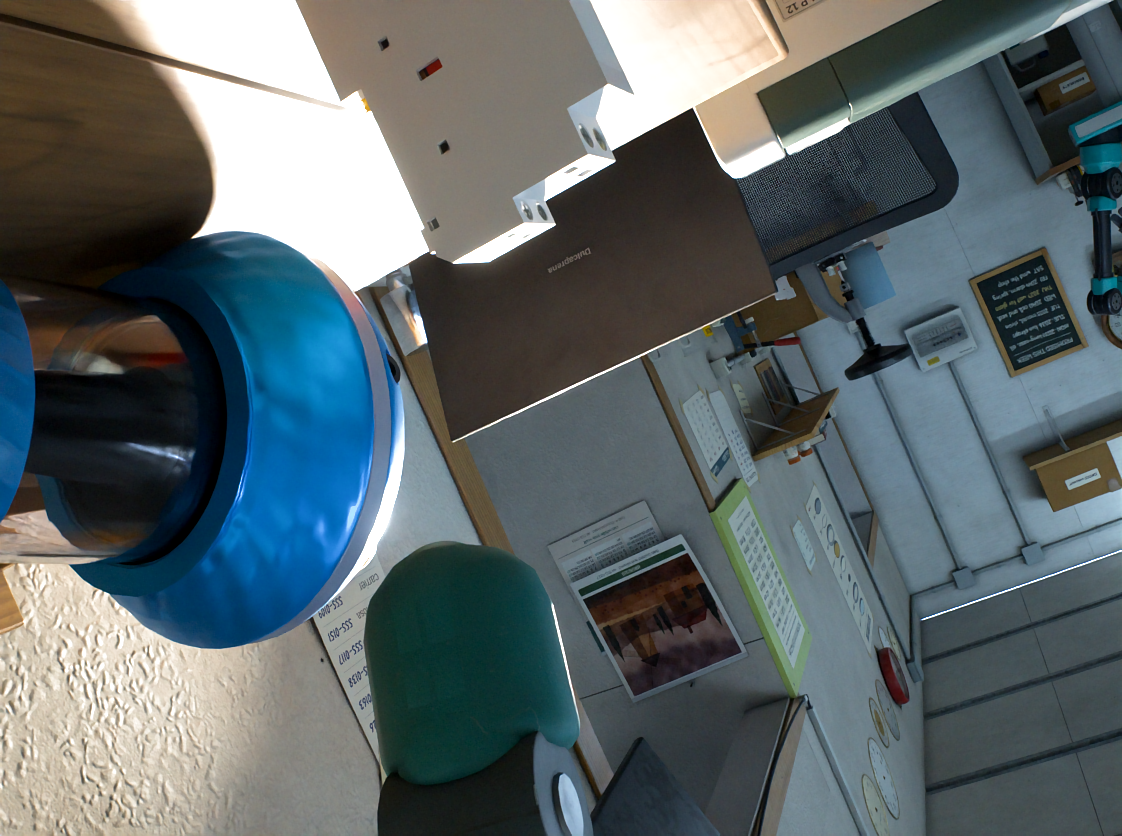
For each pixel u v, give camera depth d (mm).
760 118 691
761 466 3220
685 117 959
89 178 273
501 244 225
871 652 3680
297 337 308
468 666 97
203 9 217
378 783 986
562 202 1011
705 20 369
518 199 216
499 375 1014
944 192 1263
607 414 2493
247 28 233
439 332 1060
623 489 2507
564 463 2548
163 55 229
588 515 2546
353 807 940
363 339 319
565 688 102
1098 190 3870
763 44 432
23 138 235
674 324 929
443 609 100
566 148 207
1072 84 4465
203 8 216
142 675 787
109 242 327
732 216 918
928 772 3706
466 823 90
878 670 3666
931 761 3780
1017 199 4941
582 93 204
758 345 3004
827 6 669
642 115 463
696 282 925
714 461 2693
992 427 5131
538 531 2596
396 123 221
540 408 2548
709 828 1334
